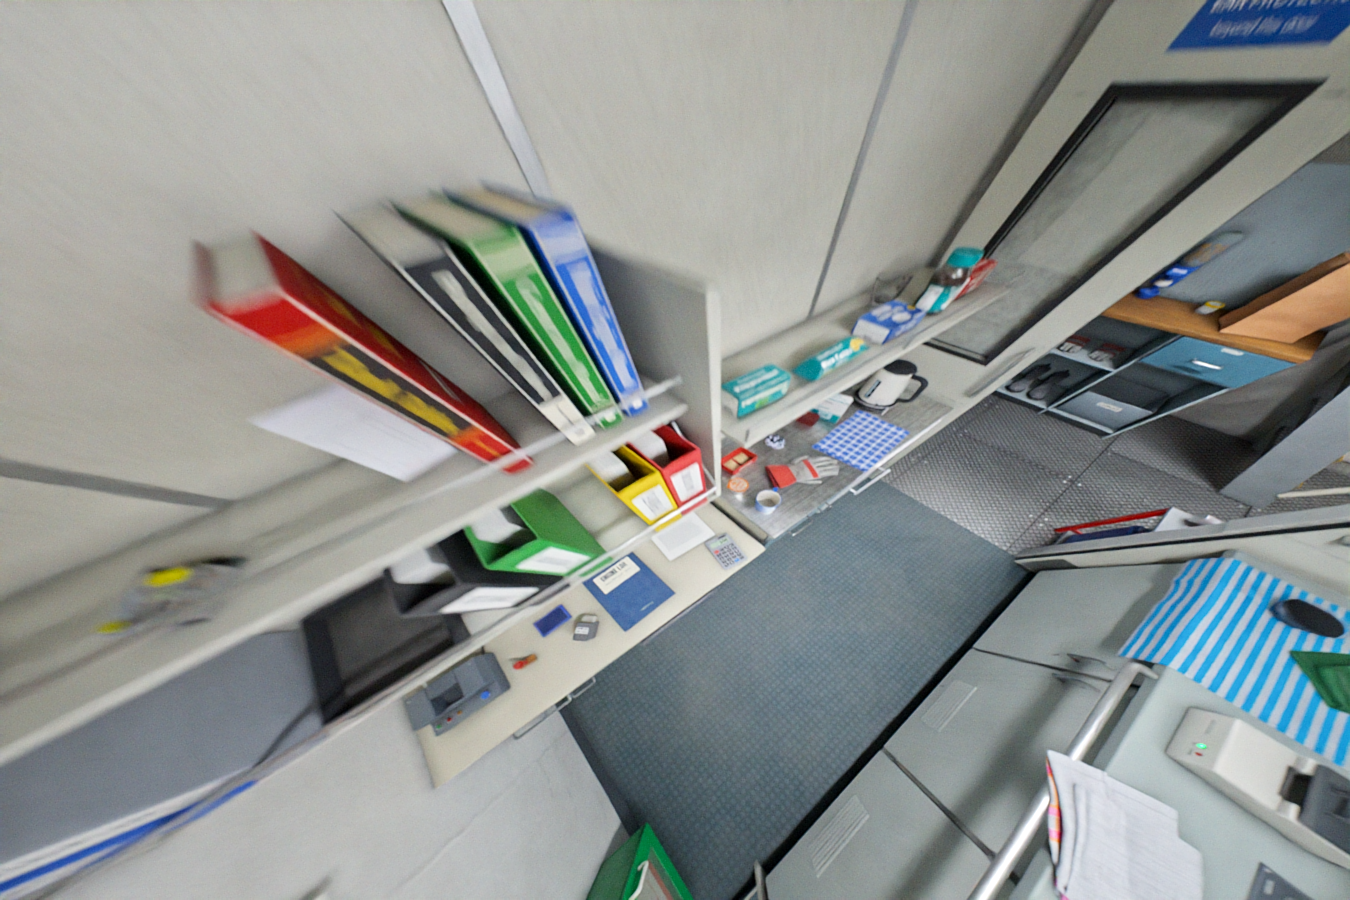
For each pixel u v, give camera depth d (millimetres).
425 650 602
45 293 220
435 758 830
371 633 627
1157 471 1941
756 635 1554
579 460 399
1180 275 1571
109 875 434
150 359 269
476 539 423
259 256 213
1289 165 534
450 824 767
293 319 177
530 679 921
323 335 190
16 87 171
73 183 198
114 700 278
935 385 1263
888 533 1818
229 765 433
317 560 337
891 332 713
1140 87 571
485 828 816
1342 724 709
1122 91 585
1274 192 1322
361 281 305
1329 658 776
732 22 313
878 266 845
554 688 904
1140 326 1843
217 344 284
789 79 380
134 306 244
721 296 598
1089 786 675
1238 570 907
